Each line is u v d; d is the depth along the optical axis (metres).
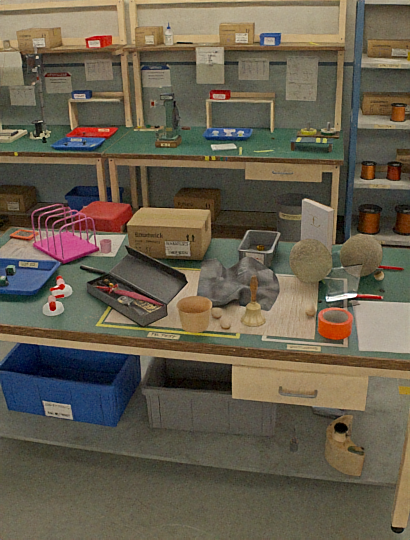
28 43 4.165
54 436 2.329
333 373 1.864
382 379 2.586
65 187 4.840
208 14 4.068
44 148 4.003
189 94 4.326
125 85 4.331
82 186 4.736
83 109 4.535
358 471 2.085
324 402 1.896
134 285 2.126
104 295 2.094
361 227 4.105
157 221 2.396
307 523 2.145
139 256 2.203
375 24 3.877
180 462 2.448
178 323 1.974
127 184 4.719
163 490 2.314
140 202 4.760
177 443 2.280
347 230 4.024
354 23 3.902
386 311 1.996
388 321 1.937
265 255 2.301
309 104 4.183
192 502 2.255
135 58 4.235
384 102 3.861
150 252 2.412
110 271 2.228
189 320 1.895
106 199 4.049
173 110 3.822
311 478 2.342
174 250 2.384
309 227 2.368
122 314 2.033
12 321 2.017
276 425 2.352
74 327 1.973
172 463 2.444
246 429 2.296
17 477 2.387
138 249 2.416
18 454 2.506
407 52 3.699
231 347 1.846
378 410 2.405
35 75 4.498
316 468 2.137
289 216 3.931
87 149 3.904
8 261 2.384
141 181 4.619
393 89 4.024
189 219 2.403
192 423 2.319
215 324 1.962
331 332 1.854
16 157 4.037
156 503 2.255
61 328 1.970
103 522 2.178
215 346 1.856
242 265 2.242
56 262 2.344
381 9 3.831
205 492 2.298
